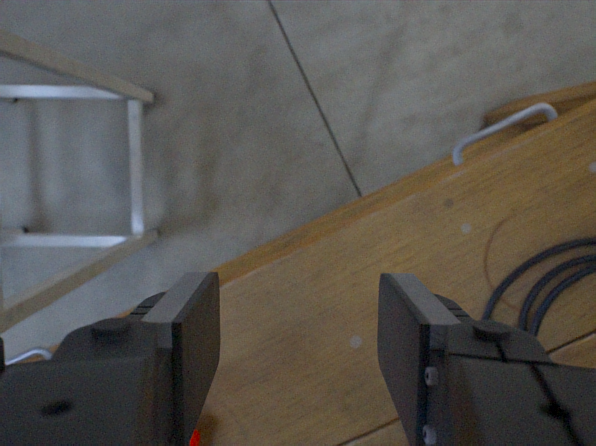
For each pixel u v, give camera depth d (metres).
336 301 0.402
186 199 1.312
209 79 1.269
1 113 1.280
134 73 1.267
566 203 0.392
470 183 0.389
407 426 0.084
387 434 0.418
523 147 0.386
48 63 0.728
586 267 0.395
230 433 0.418
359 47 1.260
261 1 1.244
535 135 0.387
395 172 1.304
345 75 1.269
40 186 1.306
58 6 1.244
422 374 0.077
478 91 1.276
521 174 0.389
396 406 0.093
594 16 1.252
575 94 0.885
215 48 1.259
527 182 0.389
